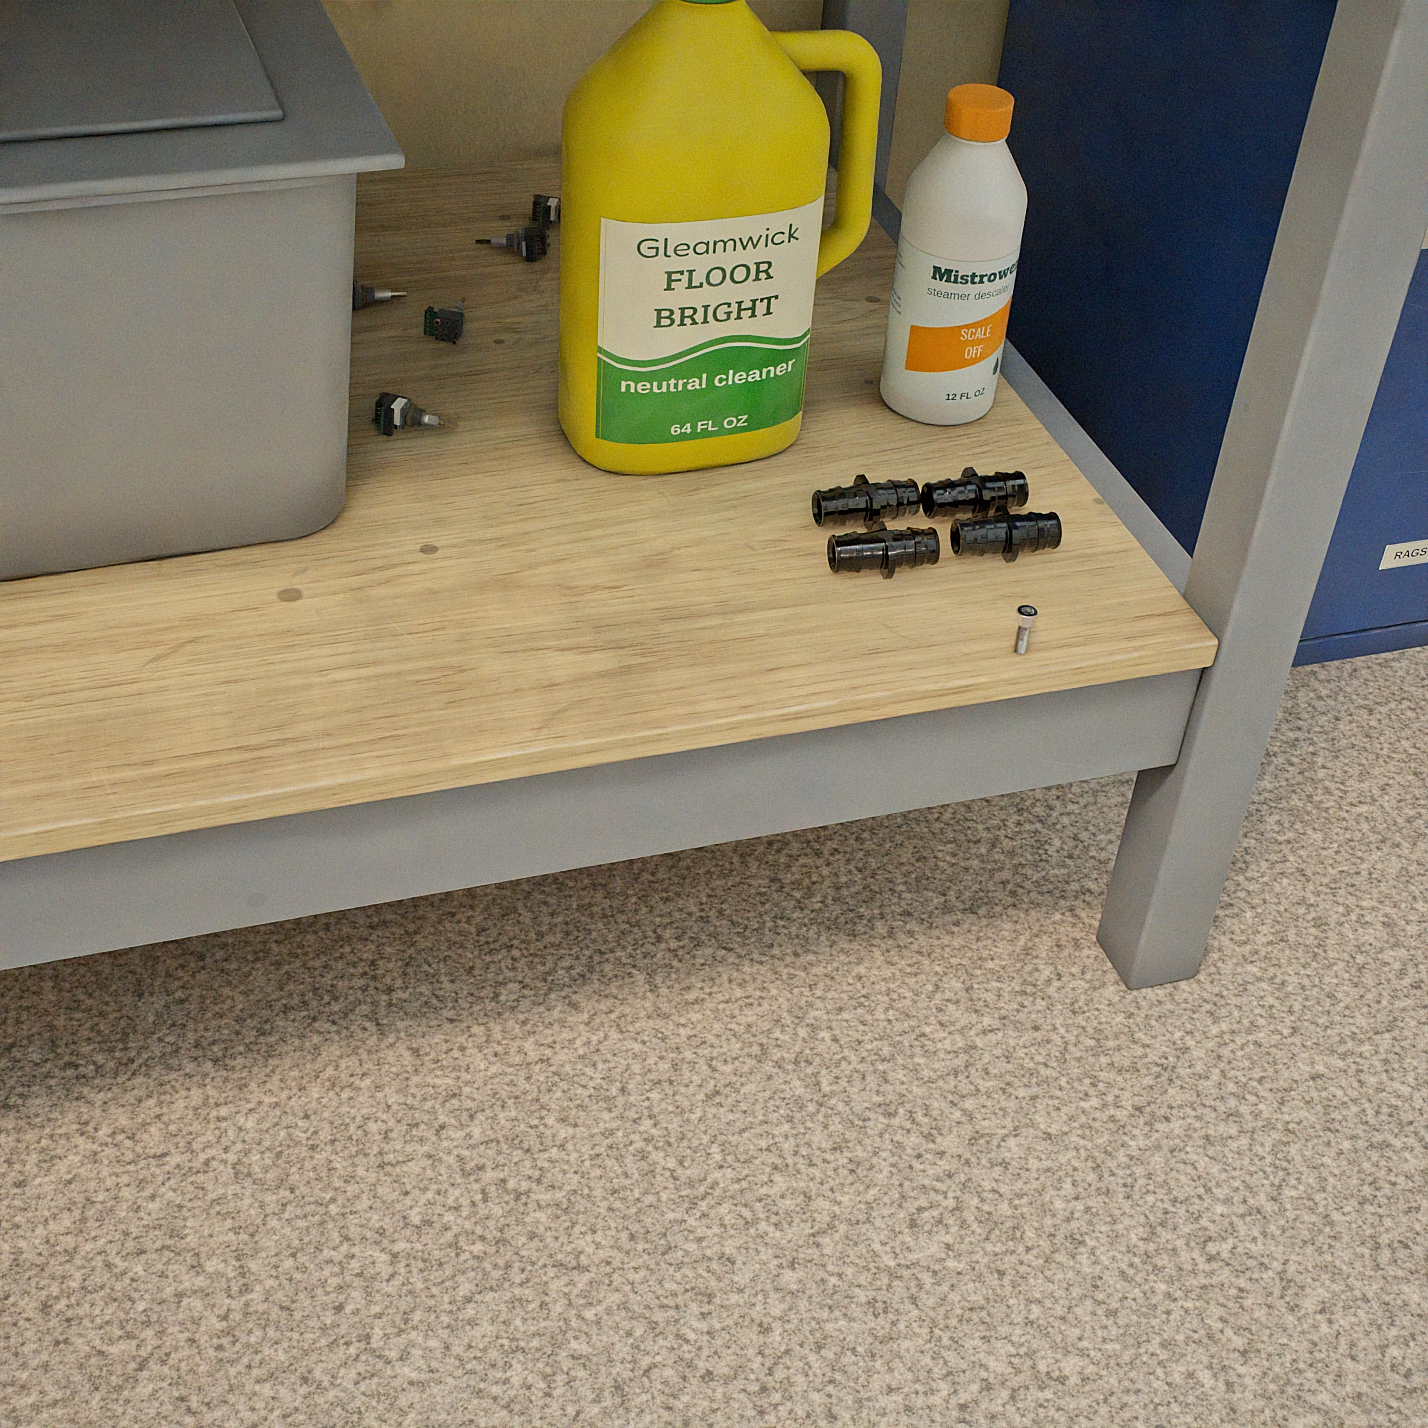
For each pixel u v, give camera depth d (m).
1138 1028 1.113
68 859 0.855
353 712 0.898
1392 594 1.358
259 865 0.890
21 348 0.875
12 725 0.878
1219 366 1.247
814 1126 1.047
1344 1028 1.123
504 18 1.358
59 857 0.853
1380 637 1.381
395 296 1.182
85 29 0.929
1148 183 1.295
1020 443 1.107
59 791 0.847
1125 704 0.997
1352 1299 0.986
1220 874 1.090
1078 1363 0.949
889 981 1.129
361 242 1.242
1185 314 1.276
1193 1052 1.102
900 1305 0.968
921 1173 1.028
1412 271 0.866
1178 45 1.238
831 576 1.000
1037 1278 0.984
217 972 1.105
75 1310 0.940
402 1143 1.023
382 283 1.204
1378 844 1.242
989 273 1.057
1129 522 1.082
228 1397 0.910
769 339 1.028
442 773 0.878
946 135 1.040
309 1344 0.933
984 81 1.499
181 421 0.926
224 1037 1.070
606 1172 1.017
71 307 0.869
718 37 0.940
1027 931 1.166
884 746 0.964
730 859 1.197
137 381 0.904
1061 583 1.007
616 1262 0.976
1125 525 1.079
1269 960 1.160
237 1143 1.017
